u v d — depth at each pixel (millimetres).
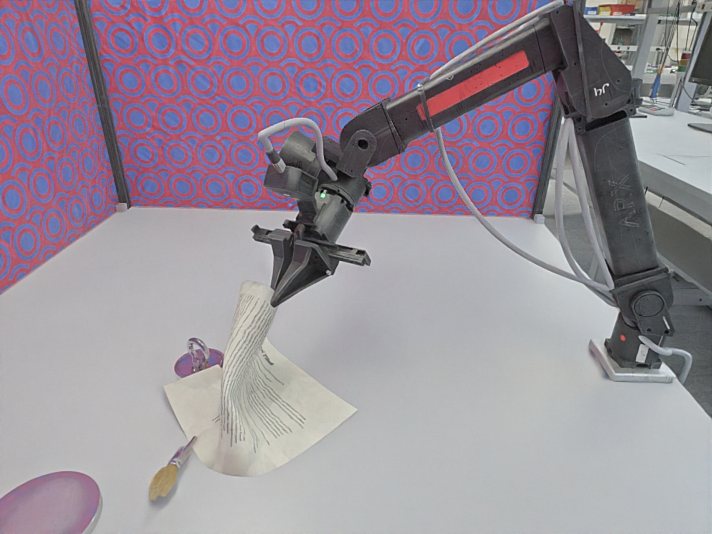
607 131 497
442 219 1129
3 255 777
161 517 430
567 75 466
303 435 520
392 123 530
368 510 441
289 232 559
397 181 1115
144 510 436
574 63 468
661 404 577
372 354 654
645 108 2631
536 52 476
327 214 560
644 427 542
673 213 3600
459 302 785
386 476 476
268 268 880
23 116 813
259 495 453
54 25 884
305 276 566
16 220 804
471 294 809
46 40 864
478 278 862
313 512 438
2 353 638
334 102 1035
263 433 512
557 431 534
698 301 1923
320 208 557
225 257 918
